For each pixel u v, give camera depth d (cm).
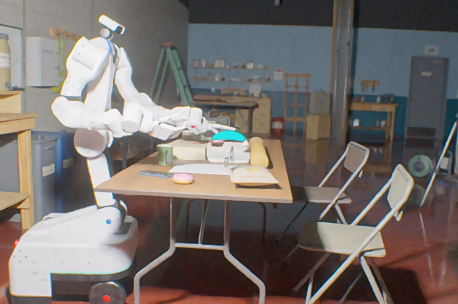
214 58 1146.0
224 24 1130.3
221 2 1122.8
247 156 230.8
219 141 231.1
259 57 1133.1
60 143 370.3
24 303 206.7
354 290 249.1
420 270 278.7
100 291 210.6
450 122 1104.0
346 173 605.5
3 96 320.7
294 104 1141.1
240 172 174.9
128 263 215.9
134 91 240.8
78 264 205.8
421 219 393.8
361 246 186.3
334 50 1110.0
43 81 410.6
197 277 261.0
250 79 1125.0
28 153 323.1
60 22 465.7
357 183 542.1
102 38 202.1
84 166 423.6
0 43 293.6
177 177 176.7
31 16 407.8
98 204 222.6
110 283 210.0
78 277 207.1
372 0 1081.5
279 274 269.0
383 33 1090.5
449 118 1102.8
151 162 224.5
